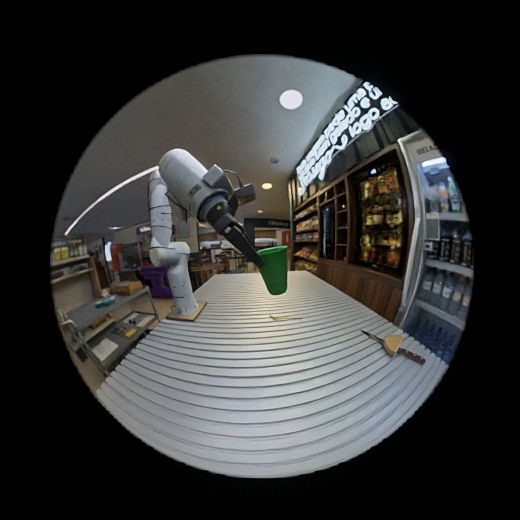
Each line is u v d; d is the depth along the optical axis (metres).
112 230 2.971
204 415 0.131
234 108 0.526
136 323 0.735
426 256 0.279
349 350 0.300
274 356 0.335
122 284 0.664
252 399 0.197
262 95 0.396
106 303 0.423
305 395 0.190
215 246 9.021
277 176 1.979
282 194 2.920
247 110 0.567
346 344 0.331
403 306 0.351
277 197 3.154
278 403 0.178
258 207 4.143
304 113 0.567
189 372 0.252
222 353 0.344
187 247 0.558
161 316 1.584
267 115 0.640
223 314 0.595
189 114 0.467
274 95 0.393
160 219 0.390
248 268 5.436
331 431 0.080
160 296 2.202
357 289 0.790
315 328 0.454
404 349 0.187
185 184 0.161
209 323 0.520
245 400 0.193
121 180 0.898
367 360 0.235
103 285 2.164
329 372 0.243
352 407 0.118
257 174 1.898
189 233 2.558
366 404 0.111
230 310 0.637
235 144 1.068
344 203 0.969
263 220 6.238
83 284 0.551
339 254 1.089
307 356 0.319
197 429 0.091
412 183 0.217
